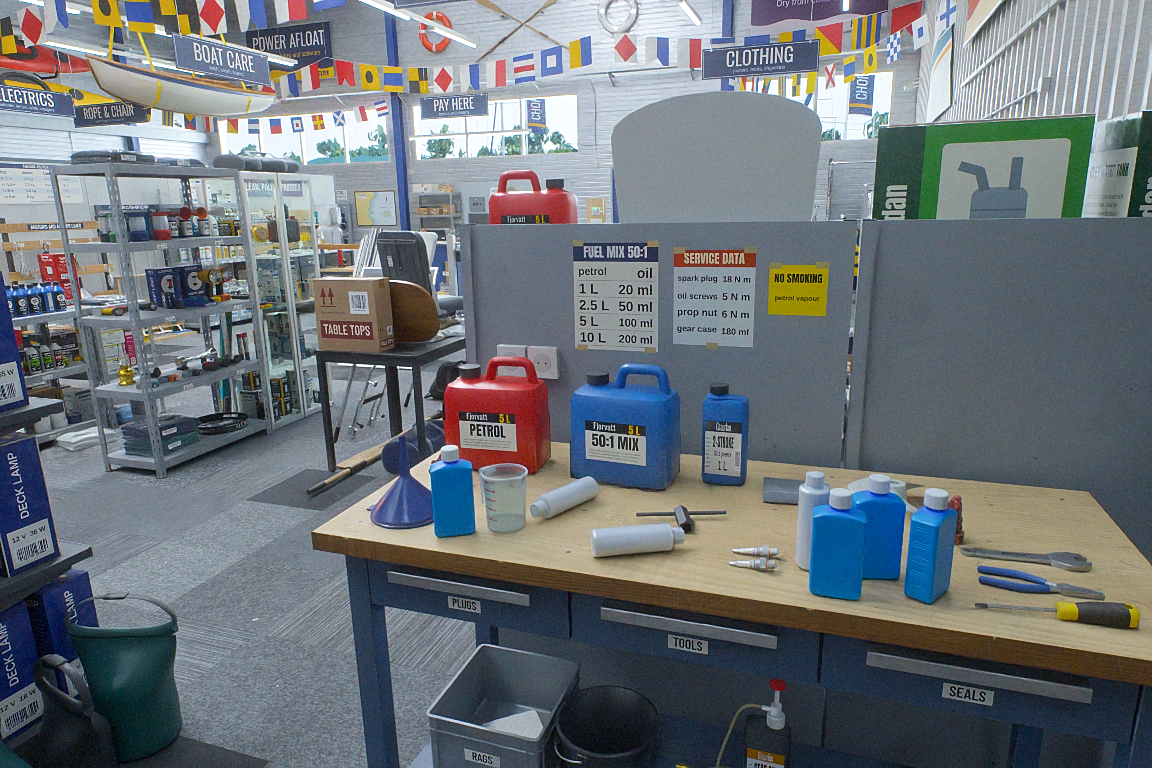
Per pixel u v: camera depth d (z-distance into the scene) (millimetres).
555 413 1966
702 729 1861
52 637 2033
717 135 1675
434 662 2484
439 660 2495
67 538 3496
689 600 1194
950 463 1663
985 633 1053
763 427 1787
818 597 1157
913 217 1687
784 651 1206
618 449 1592
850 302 1644
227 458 4579
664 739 1829
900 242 1590
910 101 12103
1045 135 1549
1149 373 1495
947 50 8399
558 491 1478
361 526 1451
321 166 16127
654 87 13397
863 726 1884
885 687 1163
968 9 7009
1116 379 1516
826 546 1135
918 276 1594
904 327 1628
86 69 13677
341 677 2415
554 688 1907
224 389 5235
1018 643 1037
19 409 1920
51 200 7795
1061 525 1390
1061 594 1149
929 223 1563
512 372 1958
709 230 1719
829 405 1722
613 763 1517
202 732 2174
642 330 1830
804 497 1211
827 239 1638
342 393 6129
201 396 6129
